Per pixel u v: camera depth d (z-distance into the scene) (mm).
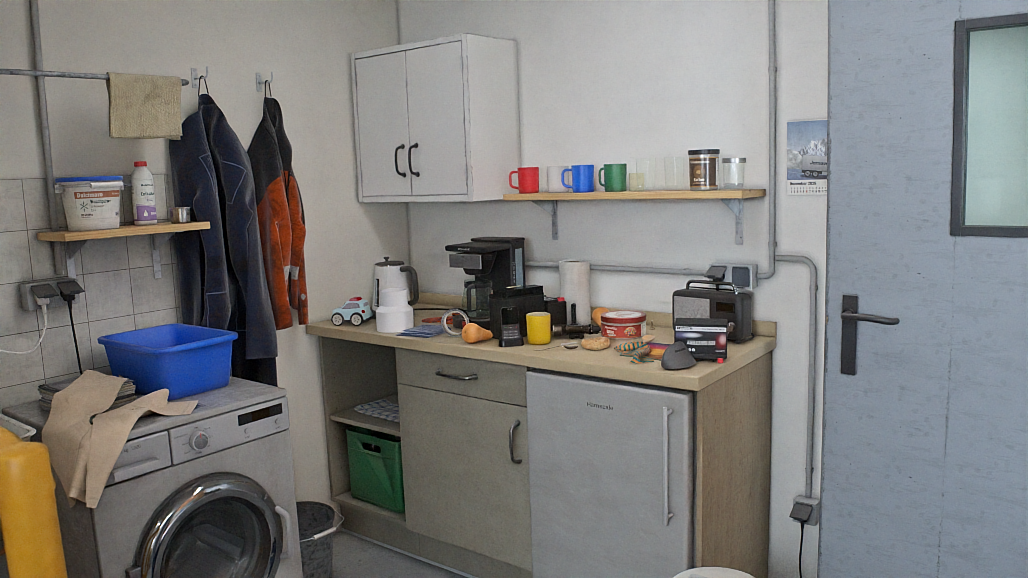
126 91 2290
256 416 2282
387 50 3080
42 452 1175
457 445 2767
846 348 2168
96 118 2444
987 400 1956
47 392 2174
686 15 2639
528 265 3149
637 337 2654
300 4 3026
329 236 3207
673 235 2778
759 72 2517
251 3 2856
